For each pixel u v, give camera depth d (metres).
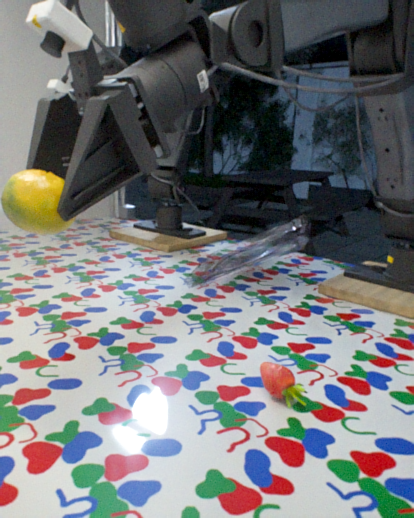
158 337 0.586
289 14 0.470
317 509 0.329
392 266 0.758
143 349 0.553
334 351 0.566
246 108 9.095
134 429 0.407
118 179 0.379
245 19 0.445
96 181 0.370
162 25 0.397
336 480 0.357
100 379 0.485
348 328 0.635
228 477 0.355
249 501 0.333
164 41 0.414
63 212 0.357
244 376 0.499
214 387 0.476
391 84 0.600
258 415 0.432
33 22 0.353
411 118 0.630
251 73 0.448
